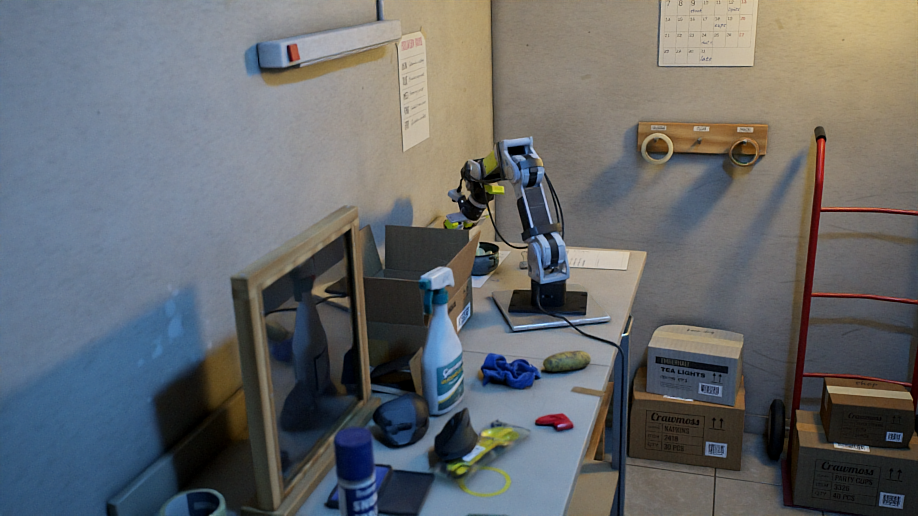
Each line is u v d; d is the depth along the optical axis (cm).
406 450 146.8
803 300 278.0
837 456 265.1
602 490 249.9
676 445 298.7
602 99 297.2
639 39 287.3
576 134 303.8
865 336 295.0
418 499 132.7
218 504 127.8
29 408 108.6
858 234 285.3
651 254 309.1
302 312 137.3
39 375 109.8
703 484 288.3
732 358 284.0
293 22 166.8
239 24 148.7
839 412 264.3
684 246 304.5
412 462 143.2
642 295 314.9
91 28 114.7
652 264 310.1
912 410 259.1
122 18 120.3
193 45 136.5
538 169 201.1
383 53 210.5
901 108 269.7
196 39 137.2
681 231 303.1
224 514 125.4
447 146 263.1
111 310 122.1
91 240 117.3
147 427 131.6
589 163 305.6
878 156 276.1
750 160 284.3
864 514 268.4
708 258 303.2
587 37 292.2
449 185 267.5
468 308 198.2
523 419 155.4
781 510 273.4
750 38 276.5
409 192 234.0
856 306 292.8
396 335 174.3
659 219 304.2
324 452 143.3
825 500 271.0
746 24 275.5
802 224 289.8
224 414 148.5
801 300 297.8
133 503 126.4
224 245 148.7
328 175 185.8
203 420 144.9
